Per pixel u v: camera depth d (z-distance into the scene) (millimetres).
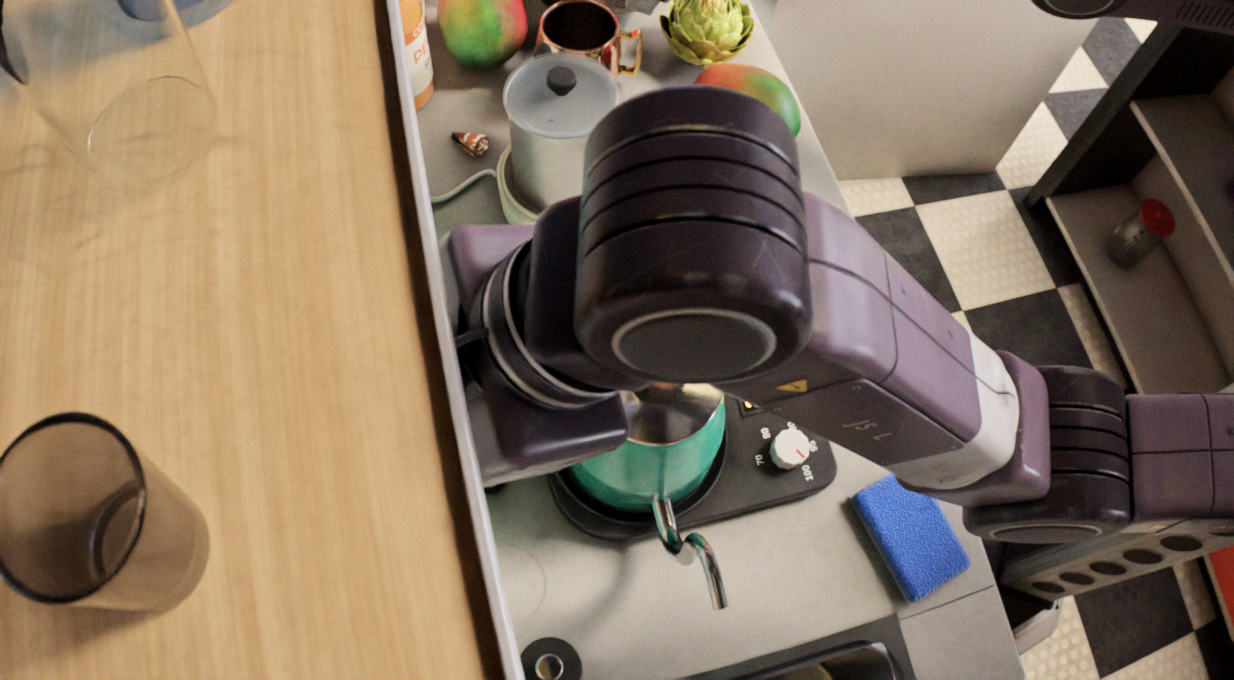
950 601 657
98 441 240
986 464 340
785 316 213
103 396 247
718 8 835
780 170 226
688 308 211
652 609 652
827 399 276
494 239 310
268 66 310
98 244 272
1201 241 1688
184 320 260
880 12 1446
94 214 278
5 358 251
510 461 286
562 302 260
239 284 266
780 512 690
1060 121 2106
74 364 252
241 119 298
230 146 292
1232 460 366
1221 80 1514
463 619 222
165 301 263
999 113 1768
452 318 300
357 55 312
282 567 226
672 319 214
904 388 274
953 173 1989
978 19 1475
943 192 1972
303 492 237
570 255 267
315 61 311
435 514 235
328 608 222
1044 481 360
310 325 261
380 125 297
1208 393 390
